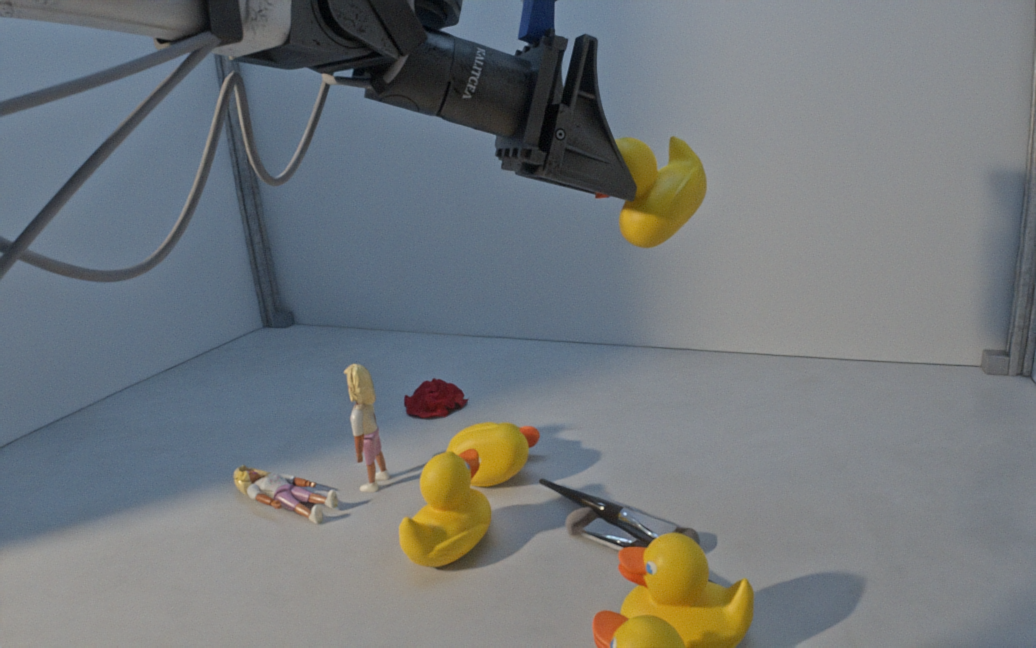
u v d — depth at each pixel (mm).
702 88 840
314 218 1114
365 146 1037
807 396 778
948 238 793
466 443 612
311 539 556
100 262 876
